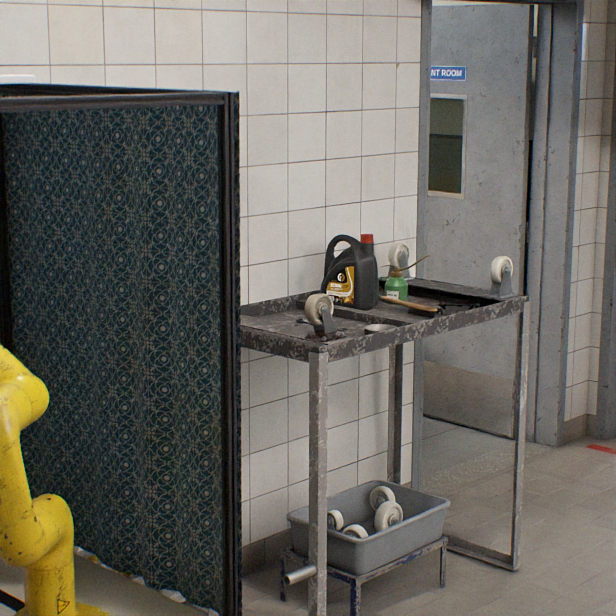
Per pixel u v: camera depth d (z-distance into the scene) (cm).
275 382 461.5
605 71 597.0
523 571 469.3
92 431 251.9
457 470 581.0
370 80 475.8
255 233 442.8
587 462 593.2
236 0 420.6
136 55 393.5
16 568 251.1
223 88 422.0
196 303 222.4
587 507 535.1
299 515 439.5
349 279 442.8
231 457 217.2
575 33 573.7
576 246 602.3
